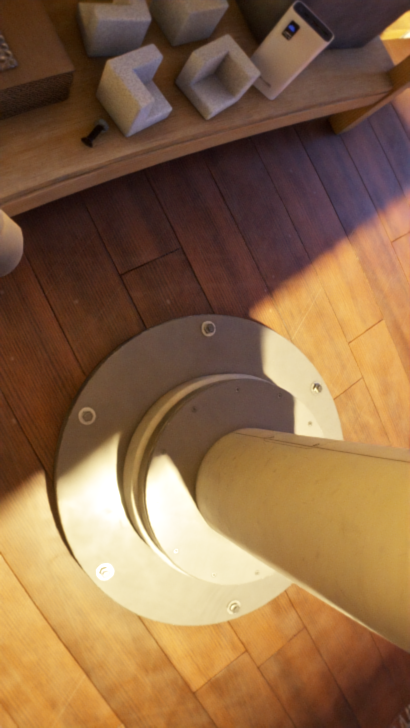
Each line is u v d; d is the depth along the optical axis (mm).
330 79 738
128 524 661
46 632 628
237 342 774
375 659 895
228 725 733
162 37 604
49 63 466
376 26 704
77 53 546
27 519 641
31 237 690
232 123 637
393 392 983
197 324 746
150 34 596
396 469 345
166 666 700
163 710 687
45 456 665
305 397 822
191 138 619
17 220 683
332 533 350
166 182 801
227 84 604
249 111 653
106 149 551
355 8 614
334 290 939
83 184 578
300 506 400
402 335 1014
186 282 797
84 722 631
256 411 669
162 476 598
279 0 590
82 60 548
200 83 593
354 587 317
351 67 767
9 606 611
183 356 730
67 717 621
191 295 798
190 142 623
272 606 800
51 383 682
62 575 651
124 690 665
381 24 702
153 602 661
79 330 709
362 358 952
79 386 700
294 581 423
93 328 719
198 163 833
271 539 430
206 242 822
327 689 833
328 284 934
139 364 698
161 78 595
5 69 444
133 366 693
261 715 763
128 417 681
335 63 750
